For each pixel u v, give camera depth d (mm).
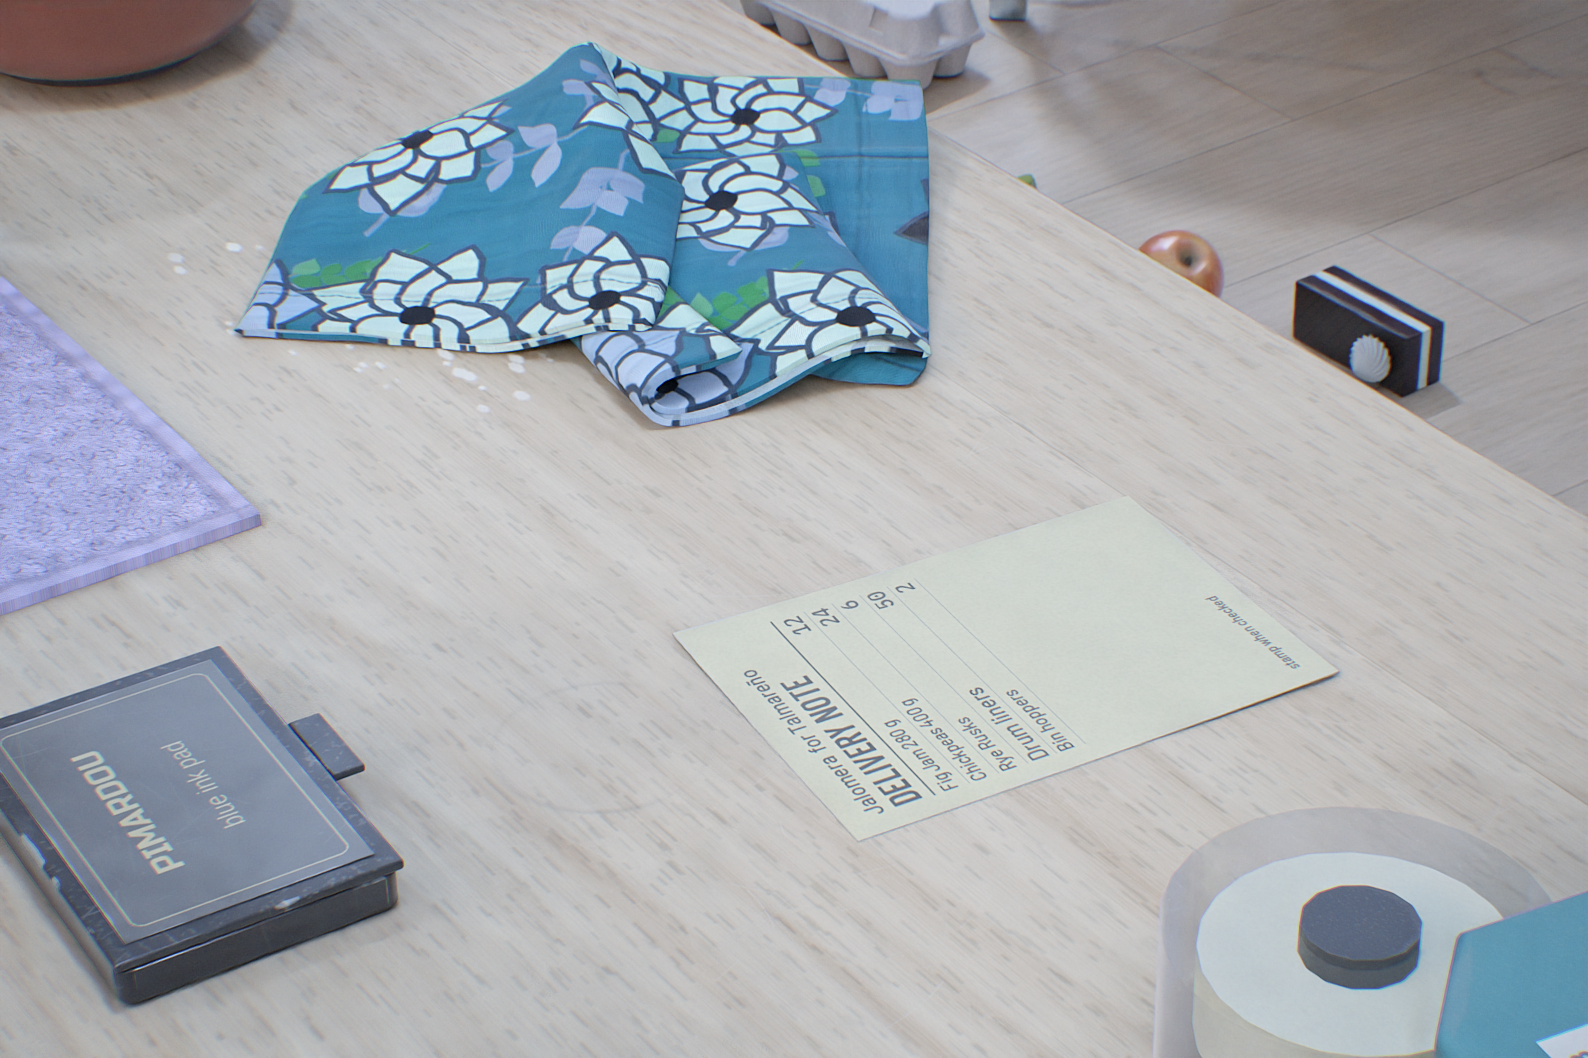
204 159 1271
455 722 992
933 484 1087
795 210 1197
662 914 921
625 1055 877
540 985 899
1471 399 2819
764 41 1341
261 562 1059
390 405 1131
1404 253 3014
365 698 1002
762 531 1068
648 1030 885
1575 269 2986
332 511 1081
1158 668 1005
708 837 947
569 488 1089
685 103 1278
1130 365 1143
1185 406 1121
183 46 1302
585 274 1155
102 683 1010
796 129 1262
